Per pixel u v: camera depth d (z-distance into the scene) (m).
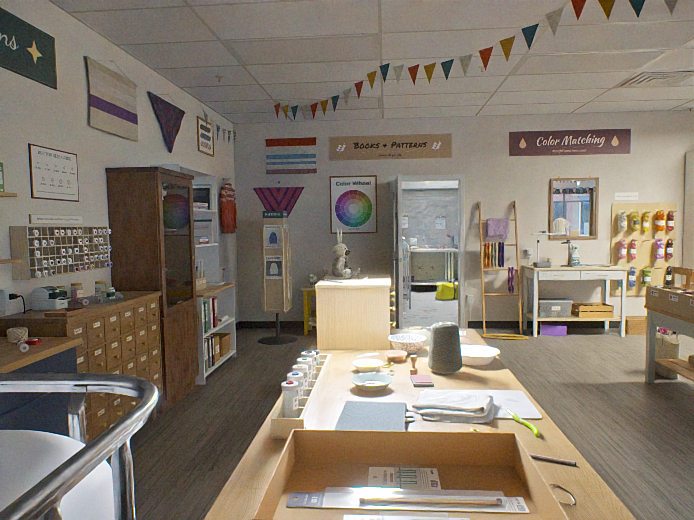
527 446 1.160
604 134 6.605
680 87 5.427
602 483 0.989
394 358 1.889
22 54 2.903
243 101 5.778
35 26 3.031
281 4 3.275
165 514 2.512
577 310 6.514
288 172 6.932
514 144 6.700
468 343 2.179
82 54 3.505
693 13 3.495
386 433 1.074
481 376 1.702
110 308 3.071
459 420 1.313
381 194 6.889
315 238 7.000
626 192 6.645
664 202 6.603
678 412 3.750
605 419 3.642
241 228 7.068
